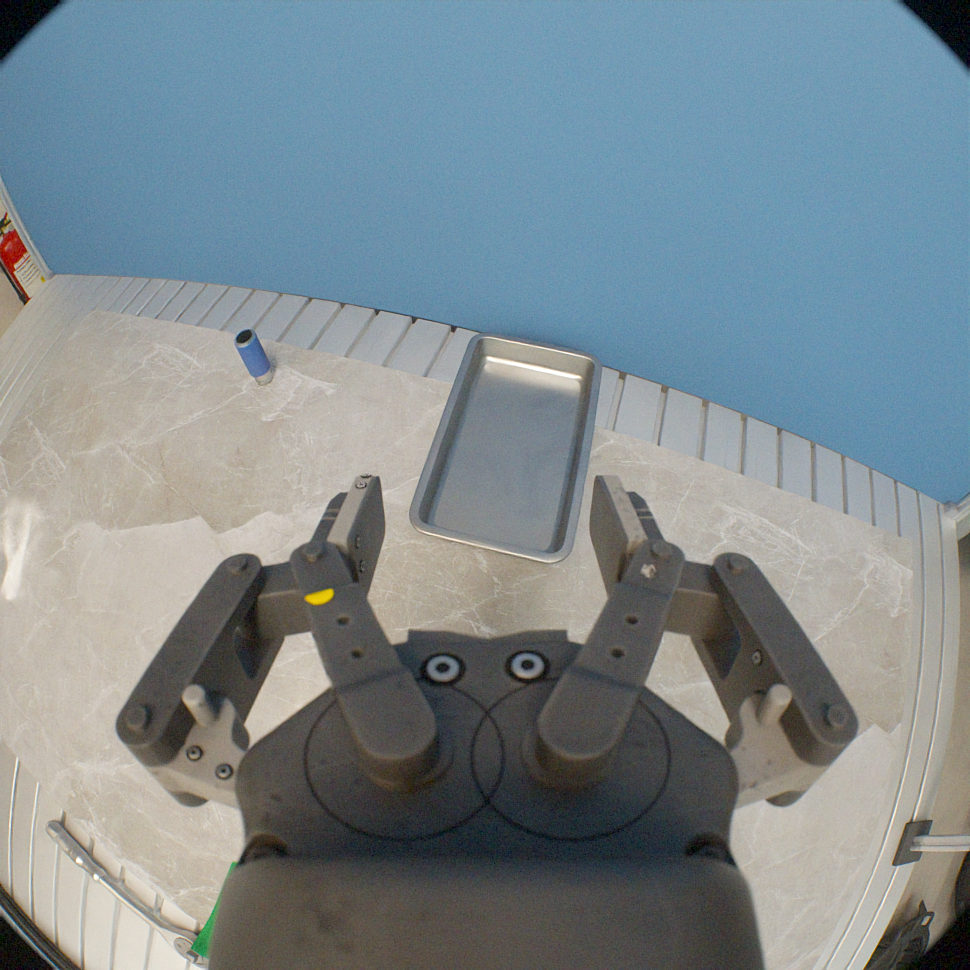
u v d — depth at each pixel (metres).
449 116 0.354
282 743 0.069
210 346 0.604
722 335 0.471
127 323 0.642
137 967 0.219
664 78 0.261
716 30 0.203
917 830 0.286
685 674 0.420
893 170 0.222
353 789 0.063
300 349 0.595
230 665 0.092
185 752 0.070
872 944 0.216
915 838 0.278
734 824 0.346
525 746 0.070
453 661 0.086
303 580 0.105
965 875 0.537
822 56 0.174
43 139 0.388
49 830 0.275
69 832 0.300
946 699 0.371
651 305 0.477
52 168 0.455
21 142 0.381
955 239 0.228
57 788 0.324
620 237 0.419
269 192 0.483
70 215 0.569
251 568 0.108
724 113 0.267
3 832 0.261
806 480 0.515
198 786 0.067
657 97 0.279
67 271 0.739
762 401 0.525
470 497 0.497
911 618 0.427
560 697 0.069
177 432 0.540
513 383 0.562
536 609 0.451
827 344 0.413
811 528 0.485
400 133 0.382
